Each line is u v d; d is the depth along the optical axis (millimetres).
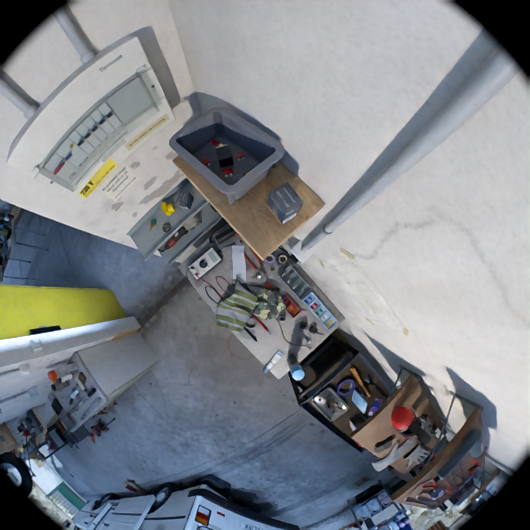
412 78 74
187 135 305
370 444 419
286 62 149
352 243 373
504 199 68
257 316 852
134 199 528
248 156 357
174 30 163
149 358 1533
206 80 283
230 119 301
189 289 1737
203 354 1669
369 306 514
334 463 1492
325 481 1444
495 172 65
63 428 1283
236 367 1658
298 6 67
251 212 346
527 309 68
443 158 107
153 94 236
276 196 290
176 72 269
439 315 246
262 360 831
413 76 72
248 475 1476
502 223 80
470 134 67
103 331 1166
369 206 255
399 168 145
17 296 570
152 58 199
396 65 74
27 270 1738
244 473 1481
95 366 921
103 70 125
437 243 179
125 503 813
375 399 871
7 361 290
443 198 136
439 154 109
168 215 647
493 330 131
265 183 353
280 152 286
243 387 1634
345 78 123
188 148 334
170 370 1644
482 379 173
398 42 53
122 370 1131
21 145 97
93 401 791
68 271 1745
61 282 1728
